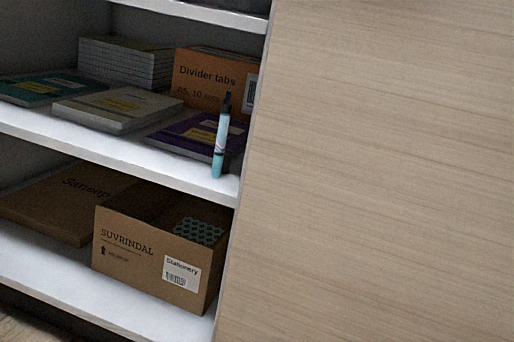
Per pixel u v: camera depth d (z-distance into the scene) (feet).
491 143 1.268
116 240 2.255
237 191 1.749
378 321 1.523
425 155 1.335
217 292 2.347
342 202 1.457
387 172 1.384
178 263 2.144
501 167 1.275
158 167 1.828
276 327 1.664
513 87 1.215
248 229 1.597
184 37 3.509
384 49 1.297
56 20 3.059
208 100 2.811
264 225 1.572
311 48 1.363
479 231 1.340
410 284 1.452
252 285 1.652
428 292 1.440
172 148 2.023
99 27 3.538
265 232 1.577
